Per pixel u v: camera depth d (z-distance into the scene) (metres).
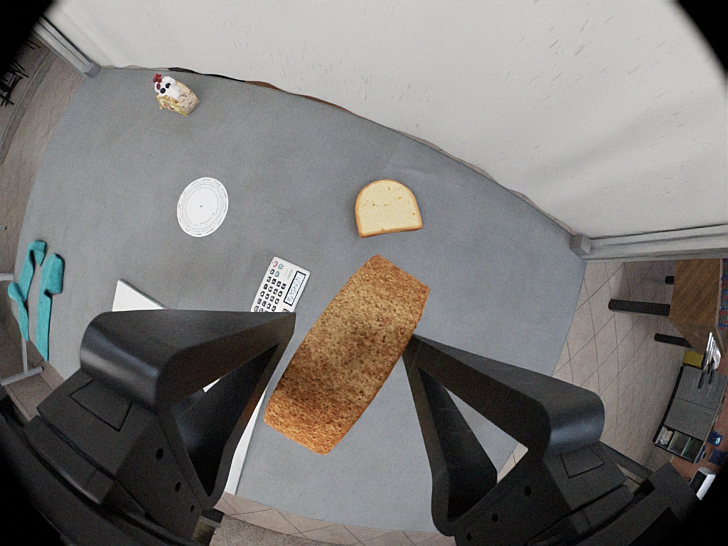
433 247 0.447
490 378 0.052
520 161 0.372
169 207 0.393
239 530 0.979
